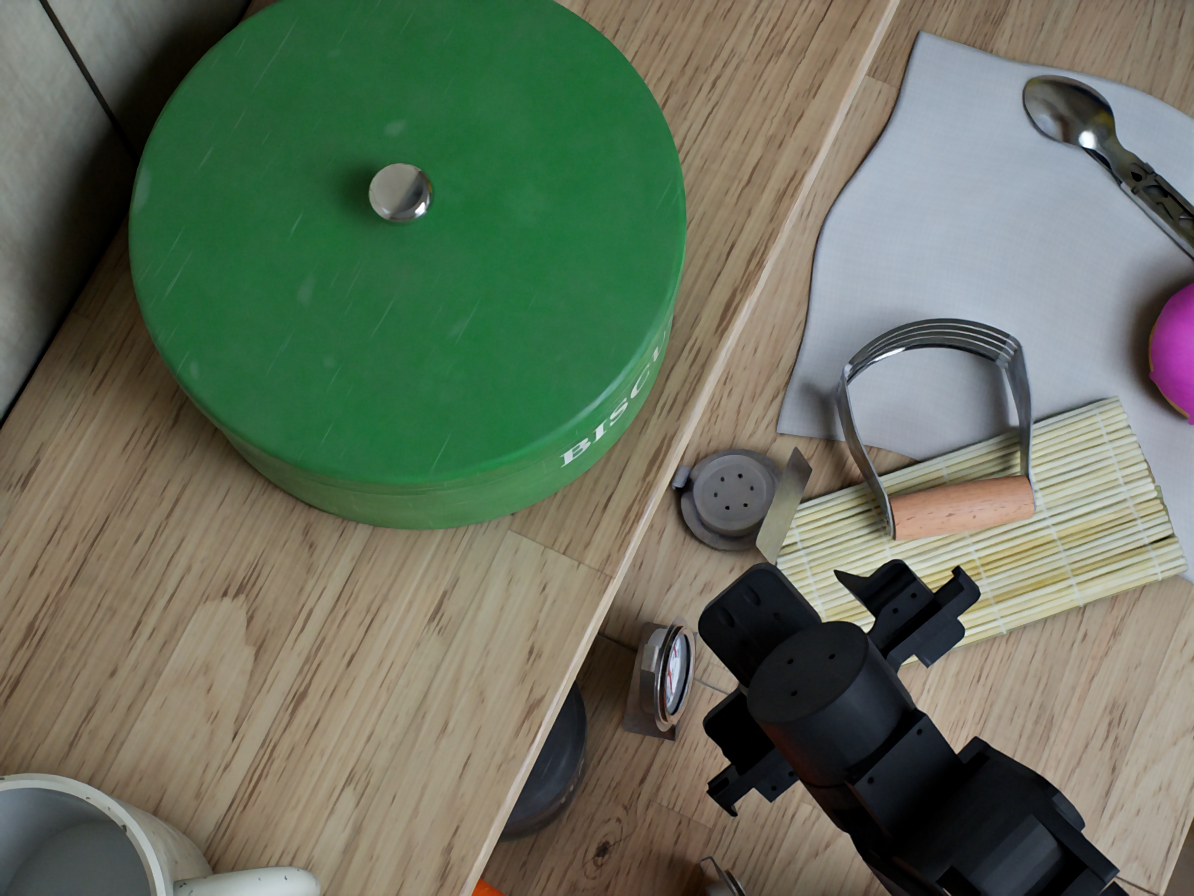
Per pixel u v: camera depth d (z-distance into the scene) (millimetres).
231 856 606
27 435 649
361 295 582
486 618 627
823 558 1148
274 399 574
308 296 582
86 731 619
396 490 575
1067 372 1189
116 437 648
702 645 1146
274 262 586
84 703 622
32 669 625
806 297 1210
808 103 678
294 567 633
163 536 638
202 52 682
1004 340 1154
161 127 602
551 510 637
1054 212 1221
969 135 1239
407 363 575
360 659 624
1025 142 1236
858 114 1246
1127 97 1243
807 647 825
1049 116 1226
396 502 597
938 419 1182
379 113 600
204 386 576
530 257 584
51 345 659
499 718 617
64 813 579
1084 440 1165
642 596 1156
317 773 613
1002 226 1219
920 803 802
